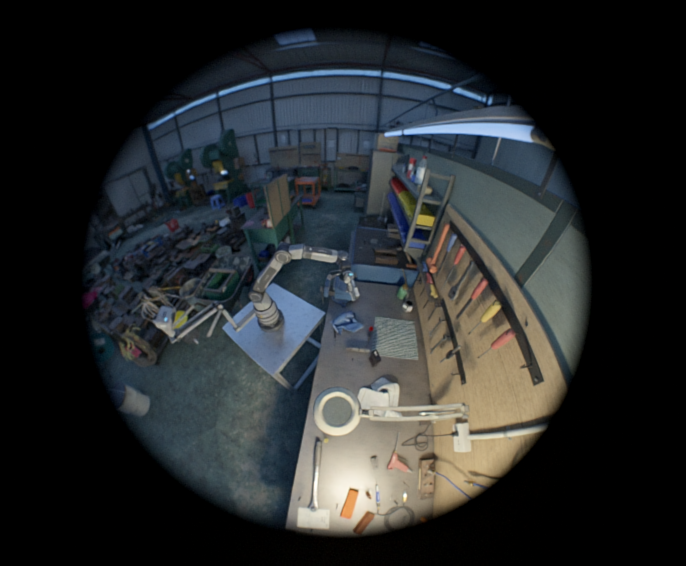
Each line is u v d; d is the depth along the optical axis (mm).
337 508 449
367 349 1041
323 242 3511
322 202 5197
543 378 256
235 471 955
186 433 1096
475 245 664
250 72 3334
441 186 1035
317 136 5168
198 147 5287
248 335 1147
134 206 5127
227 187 5200
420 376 940
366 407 821
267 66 3210
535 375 283
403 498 460
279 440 1230
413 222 1108
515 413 304
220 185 5127
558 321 263
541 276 337
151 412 1124
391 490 504
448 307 864
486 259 587
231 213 3080
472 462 370
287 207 2542
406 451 644
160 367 1531
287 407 1464
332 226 4019
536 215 345
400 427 739
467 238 728
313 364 1676
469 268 640
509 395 354
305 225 4046
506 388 376
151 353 1548
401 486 514
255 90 3907
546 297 314
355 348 1046
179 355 1698
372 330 1160
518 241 434
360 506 455
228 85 3625
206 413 1296
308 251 781
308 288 2609
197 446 1036
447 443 557
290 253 780
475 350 585
